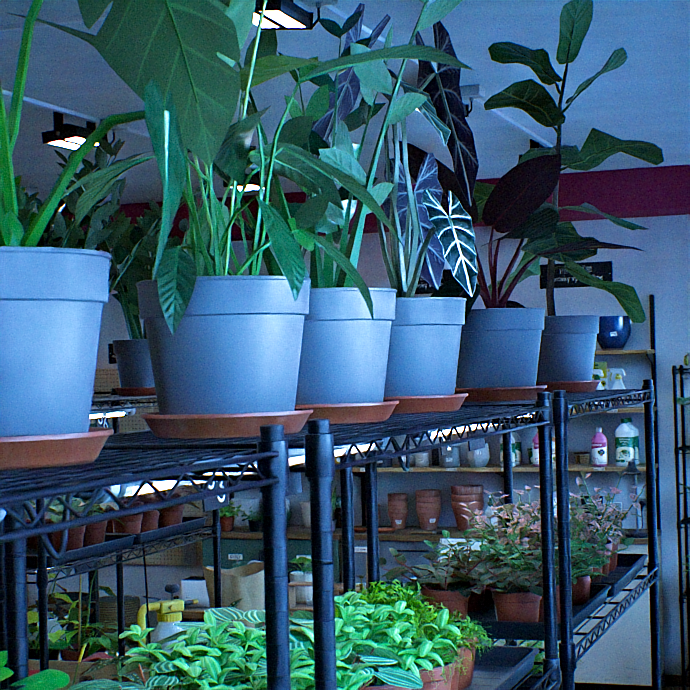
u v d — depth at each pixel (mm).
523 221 2507
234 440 1354
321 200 1685
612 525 2919
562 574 2240
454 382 2008
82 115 5883
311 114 1762
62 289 1032
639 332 8426
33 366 1027
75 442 1041
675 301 8359
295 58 1581
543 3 4278
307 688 1392
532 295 8634
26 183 7989
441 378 1976
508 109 6061
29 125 6132
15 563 1375
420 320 1948
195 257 1493
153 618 9454
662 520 8379
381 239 2000
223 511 8897
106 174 1539
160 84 1261
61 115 5784
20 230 1063
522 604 2339
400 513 8712
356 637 1620
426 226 2139
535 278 8628
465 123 2009
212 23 1202
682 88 5693
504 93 2868
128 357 4001
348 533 2234
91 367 1079
